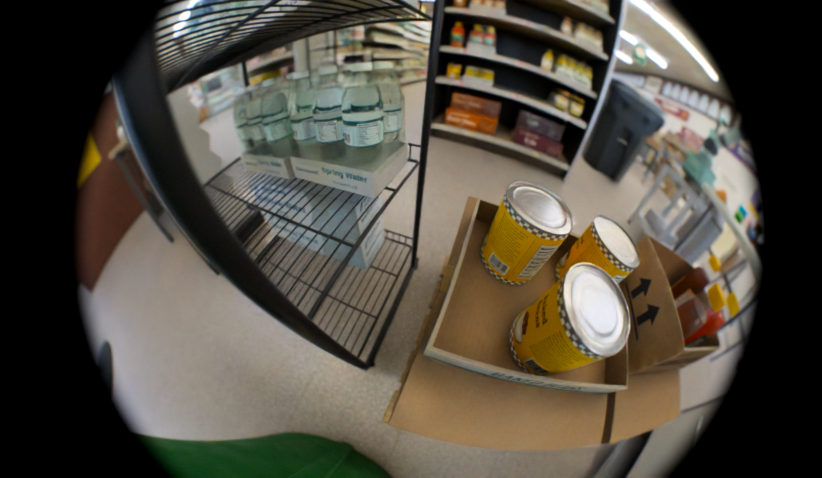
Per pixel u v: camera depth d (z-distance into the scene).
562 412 0.160
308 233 0.547
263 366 0.460
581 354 0.122
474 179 1.214
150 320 0.364
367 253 0.555
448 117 1.423
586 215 1.115
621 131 1.282
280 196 0.459
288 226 0.562
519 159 1.490
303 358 0.510
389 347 0.573
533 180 1.308
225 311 0.545
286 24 0.143
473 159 1.401
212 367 0.390
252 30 0.119
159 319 0.396
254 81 1.563
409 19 0.214
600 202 1.276
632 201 1.464
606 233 0.213
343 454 0.265
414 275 0.750
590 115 0.957
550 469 0.267
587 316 0.135
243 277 0.088
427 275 0.754
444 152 1.432
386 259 0.788
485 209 0.352
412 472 0.313
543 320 0.168
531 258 0.234
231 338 0.487
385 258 0.790
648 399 0.124
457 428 0.162
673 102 1.923
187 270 0.610
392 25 2.426
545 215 0.220
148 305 0.402
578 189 1.345
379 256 0.794
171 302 0.477
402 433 0.398
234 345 0.474
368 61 2.477
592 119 0.932
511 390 0.190
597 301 0.144
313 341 0.186
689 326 0.088
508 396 0.185
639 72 3.108
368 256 0.569
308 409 0.406
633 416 0.116
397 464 0.329
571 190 1.309
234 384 0.385
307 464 0.175
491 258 0.283
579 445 0.118
